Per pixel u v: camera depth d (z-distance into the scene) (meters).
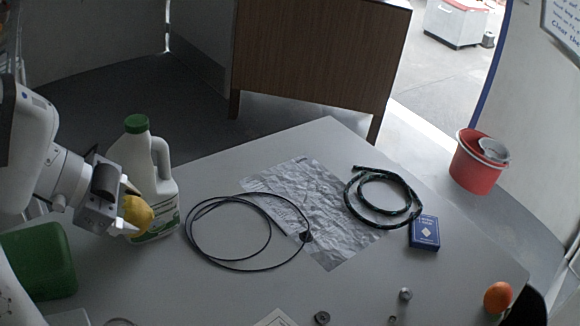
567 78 1.574
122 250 0.690
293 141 1.035
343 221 0.827
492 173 2.013
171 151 2.112
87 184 0.469
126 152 0.601
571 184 1.727
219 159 0.940
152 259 0.686
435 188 2.140
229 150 0.972
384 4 1.863
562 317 0.875
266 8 1.975
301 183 0.908
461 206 2.041
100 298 0.597
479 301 0.678
